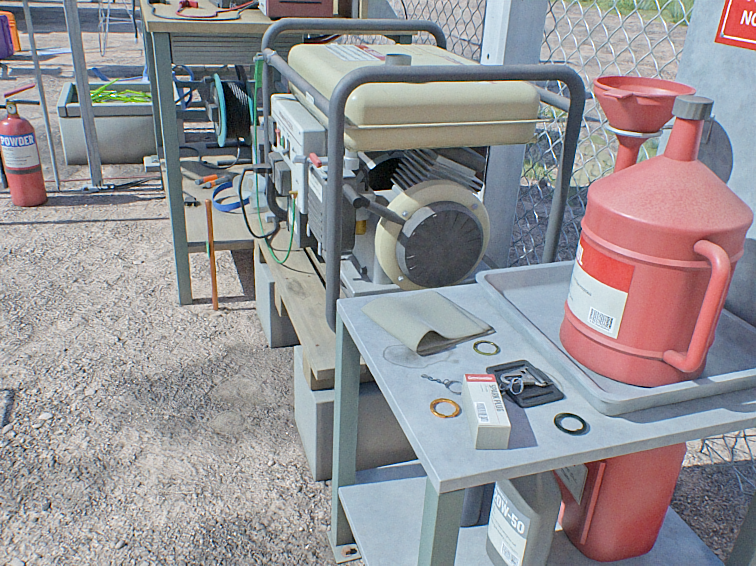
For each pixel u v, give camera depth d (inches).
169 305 72.06
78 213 93.14
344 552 44.10
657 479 35.67
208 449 52.61
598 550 37.66
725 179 35.30
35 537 44.47
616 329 30.35
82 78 93.53
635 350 30.27
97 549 43.84
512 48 65.29
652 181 28.78
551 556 38.48
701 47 35.93
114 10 297.91
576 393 30.66
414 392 30.10
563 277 39.83
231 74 149.71
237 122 92.33
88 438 53.08
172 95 62.34
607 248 29.44
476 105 44.14
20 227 87.96
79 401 57.07
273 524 46.33
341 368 38.27
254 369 62.41
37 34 227.53
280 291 55.27
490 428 26.46
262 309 67.37
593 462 36.15
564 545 39.23
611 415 29.36
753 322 34.57
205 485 49.24
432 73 39.95
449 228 46.63
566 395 30.49
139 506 47.19
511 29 64.40
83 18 269.40
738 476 49.63
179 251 69.33
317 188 47.77
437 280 48.37
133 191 101.77
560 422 28.75
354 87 38.88
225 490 48.81
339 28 59.26
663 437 28.41
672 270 28.31
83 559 43.12
